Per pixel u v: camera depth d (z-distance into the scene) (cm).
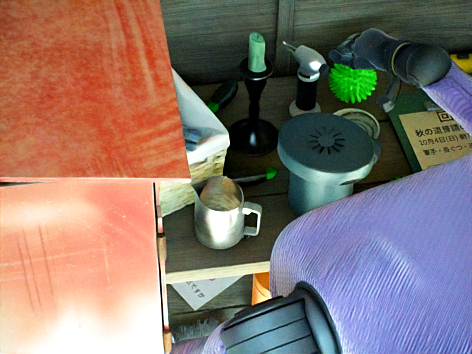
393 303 113.3
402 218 123.4
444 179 128.4
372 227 122.5
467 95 165.2
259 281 194.4
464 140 191.1
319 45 200.0
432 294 114.0
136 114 87.9
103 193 85.9
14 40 91.0
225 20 192.0
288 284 125.0
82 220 88.1
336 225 123.3
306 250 121.8
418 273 116.4
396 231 121.7
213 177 172.8
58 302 96.5
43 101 86.9
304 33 197.2
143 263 94.0
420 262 117.7
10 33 91.5
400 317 112.0
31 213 86.3
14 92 86.9
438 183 127.9
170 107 89.3
